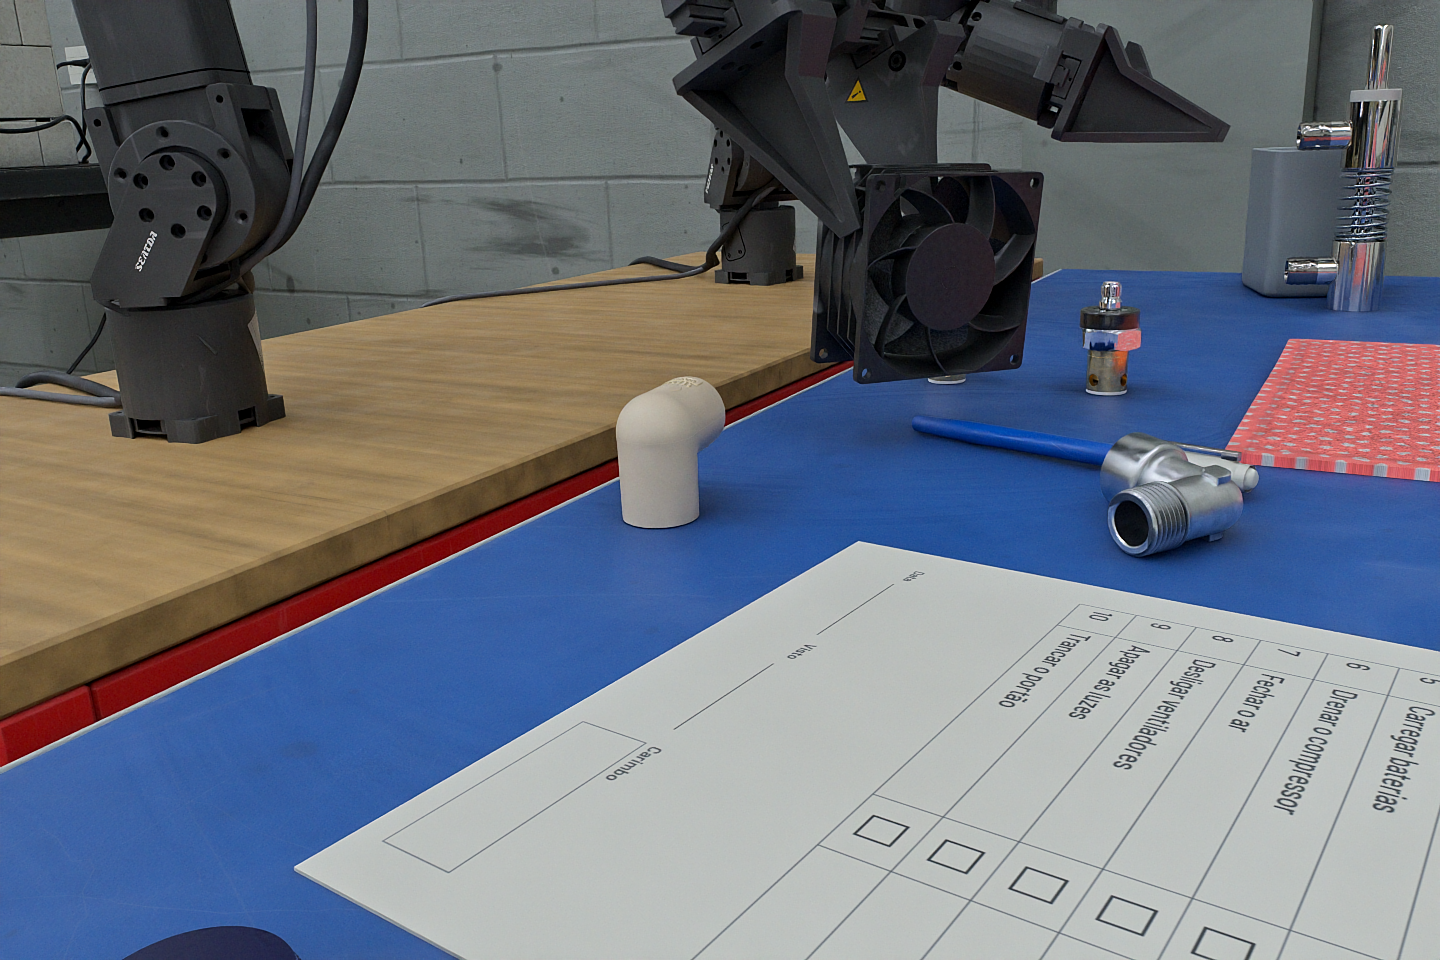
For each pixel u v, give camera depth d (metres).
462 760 0.261
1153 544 0.355
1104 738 0.258
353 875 0.220
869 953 0.194
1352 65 1.370
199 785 0.255
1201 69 1.312
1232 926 0.197
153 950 0.178
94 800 0.251
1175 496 0.358
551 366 0.657
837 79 0.522
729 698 0.283
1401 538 0.371
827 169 0.447
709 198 0.960
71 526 0.409
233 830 0.238
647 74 1.813
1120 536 0.368
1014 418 0.537
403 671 0.306
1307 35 1.256
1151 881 0.210
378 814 0.241
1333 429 0.482
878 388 0.608
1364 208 0.756
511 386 0.609
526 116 1.939
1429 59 1.334
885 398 0.585
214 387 0.521
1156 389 0.581
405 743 0.269
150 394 0.515
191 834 0.237
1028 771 0.246
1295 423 0.493
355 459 0.481
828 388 0.612
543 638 0.323
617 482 0.463
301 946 0.203
